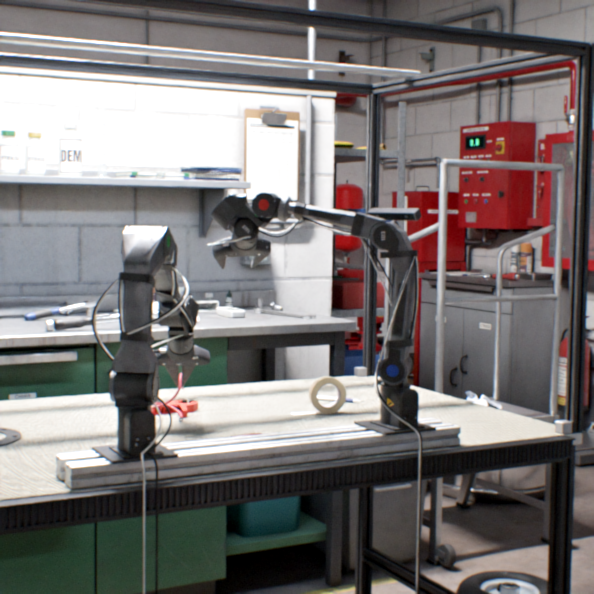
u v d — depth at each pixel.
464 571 3.613
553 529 2.406
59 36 6.461
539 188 5.945
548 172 5.544
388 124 7.342
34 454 2.093
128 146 3.587
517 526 4.147
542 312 5.678
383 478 2.095
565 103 5.504
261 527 3.406
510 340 5.588
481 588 3.142
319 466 2.037
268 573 3.567
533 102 5.991
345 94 7.078
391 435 2.147
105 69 2.709
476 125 6.143
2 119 3.379
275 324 3.245
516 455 2.258
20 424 2.384
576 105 2.332
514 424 2.460
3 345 2.839
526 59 2.489
